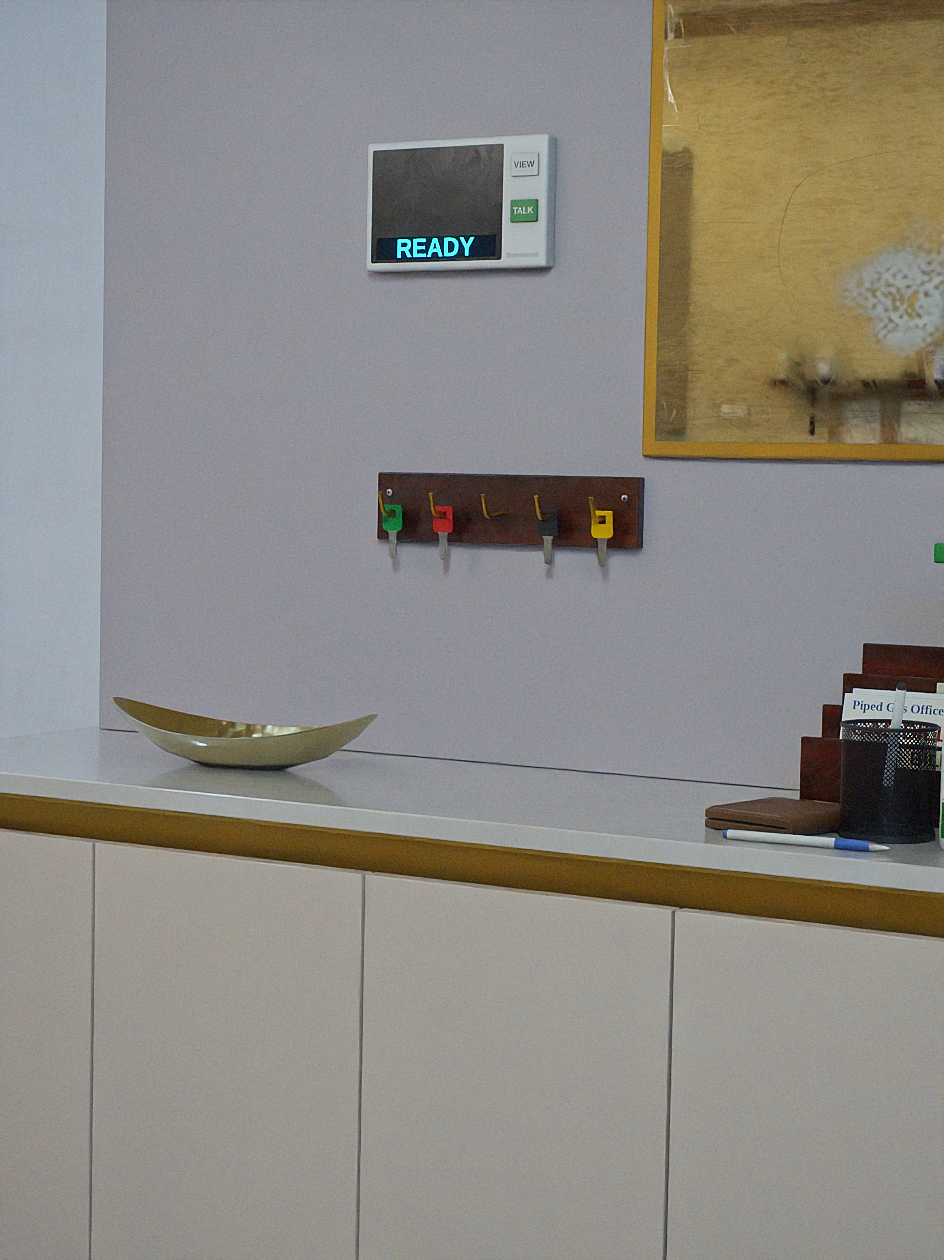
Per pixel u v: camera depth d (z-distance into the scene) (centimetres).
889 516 230.0
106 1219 234.3
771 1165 199.6
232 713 268.6
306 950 221.5
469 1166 213.9
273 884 222.9
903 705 201.9
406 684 257.3
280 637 265.0
